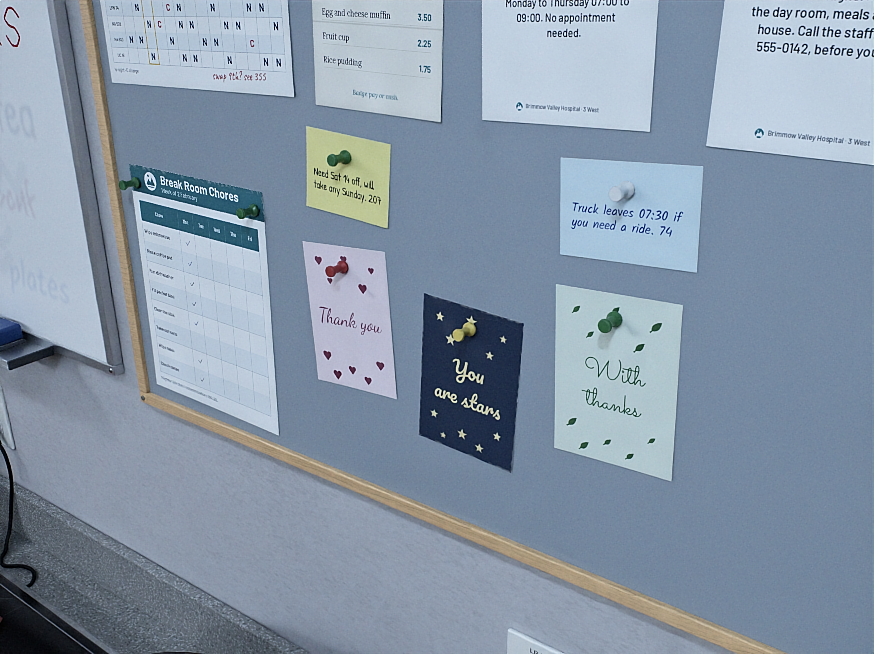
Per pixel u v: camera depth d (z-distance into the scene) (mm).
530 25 634
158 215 976
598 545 750
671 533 702
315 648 1085
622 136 620
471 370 773
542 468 761
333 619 1042
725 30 555
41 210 1121
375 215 782
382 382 845
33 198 1123
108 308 1105
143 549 1273
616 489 720
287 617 1100
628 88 605
